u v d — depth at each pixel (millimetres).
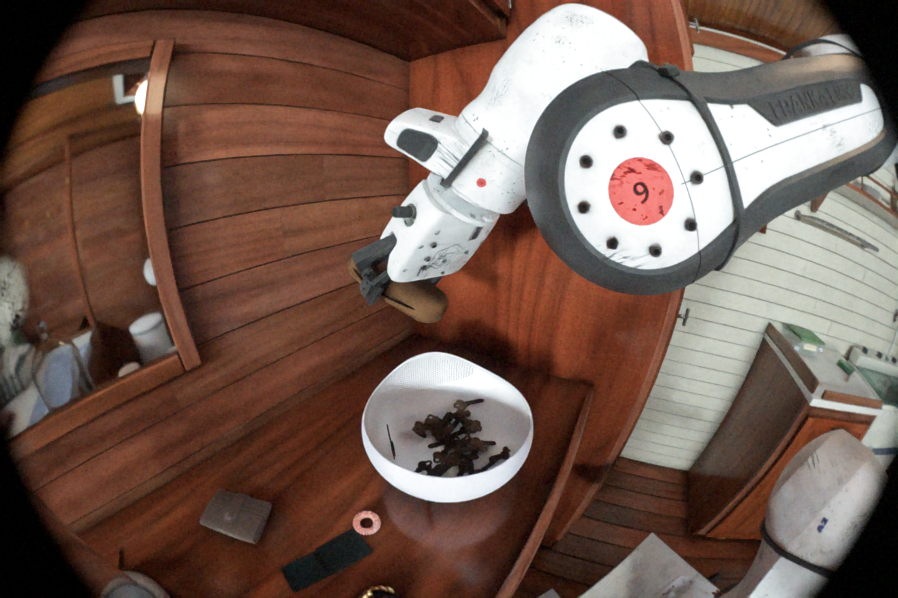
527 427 380
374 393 393
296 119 382
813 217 409
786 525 50
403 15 337
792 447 360
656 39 282
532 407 515
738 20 317
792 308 603
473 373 471
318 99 402
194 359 299
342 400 524
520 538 271
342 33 370
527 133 171
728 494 564
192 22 155
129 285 208
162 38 131
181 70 186
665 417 1046
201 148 265
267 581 172
